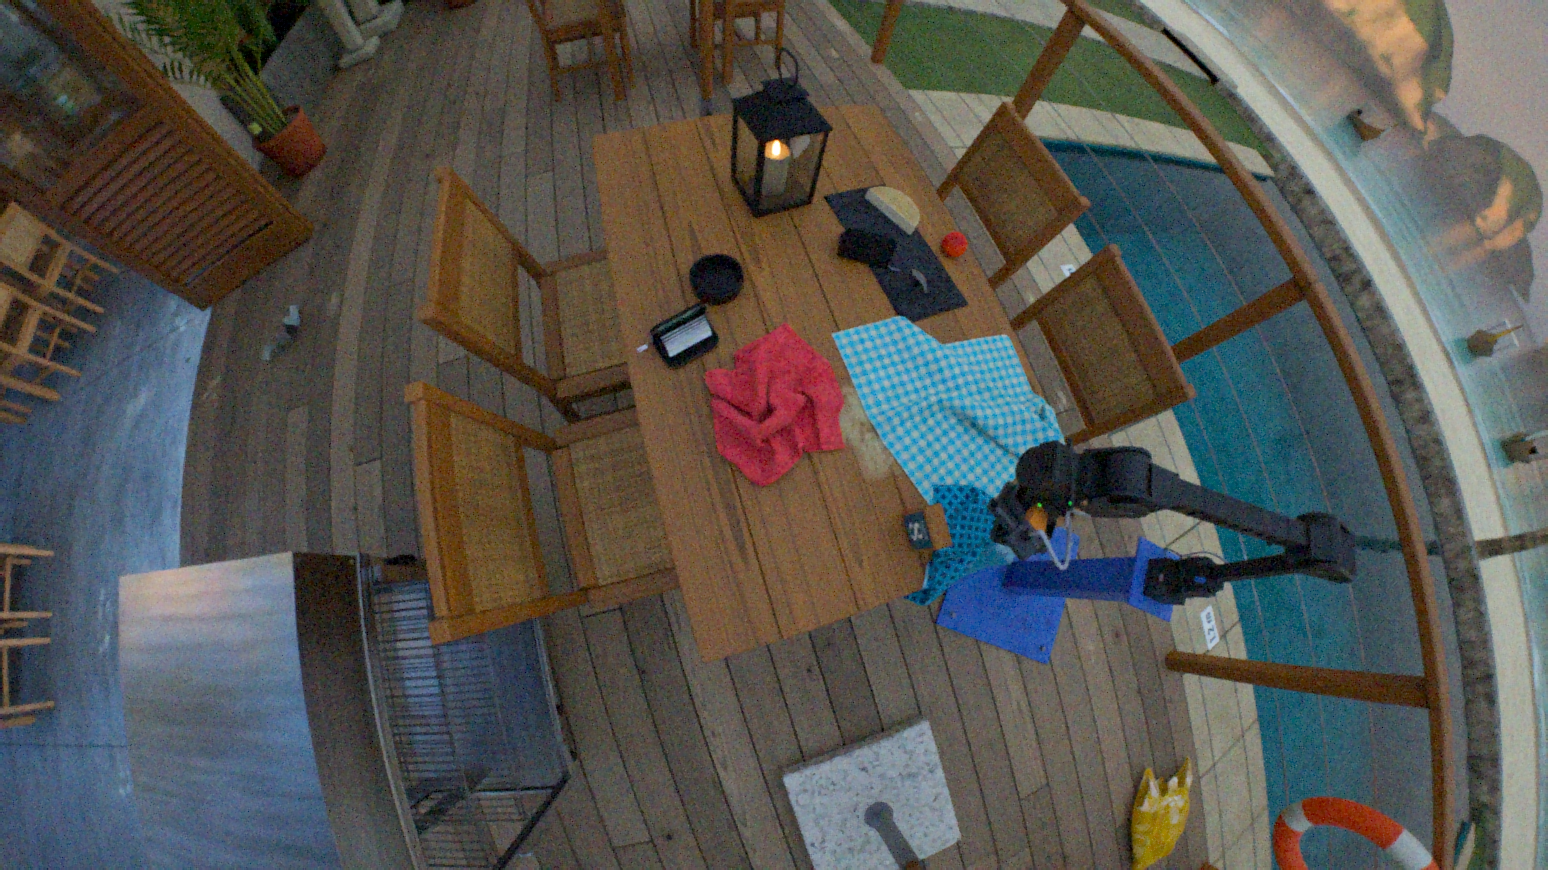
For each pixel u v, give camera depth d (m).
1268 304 0.838
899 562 0.694
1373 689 0.583
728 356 0.768
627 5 2.346
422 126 1.851
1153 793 1.169
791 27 2.367
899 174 0.955
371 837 0.362
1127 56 0.944
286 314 1.455
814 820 1.105
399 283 1.557
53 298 1.236
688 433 0.722
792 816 1.156
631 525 0.957
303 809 0.311
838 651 1.332
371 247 1.594
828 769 1.160
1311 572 0.373
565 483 0.965
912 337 0.799
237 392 1.321
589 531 0.943
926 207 0.930
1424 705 0.435
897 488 0.733
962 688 1.324
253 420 1.300
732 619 0.645
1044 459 0.474
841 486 0.722
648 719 1.213
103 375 1.196
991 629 1.380
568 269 1.130
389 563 0.609
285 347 1.393
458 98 1.936
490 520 0.675
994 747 1.267
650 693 1.239
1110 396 0.917
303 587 0.414
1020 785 1.226
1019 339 1.754
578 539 0.933
